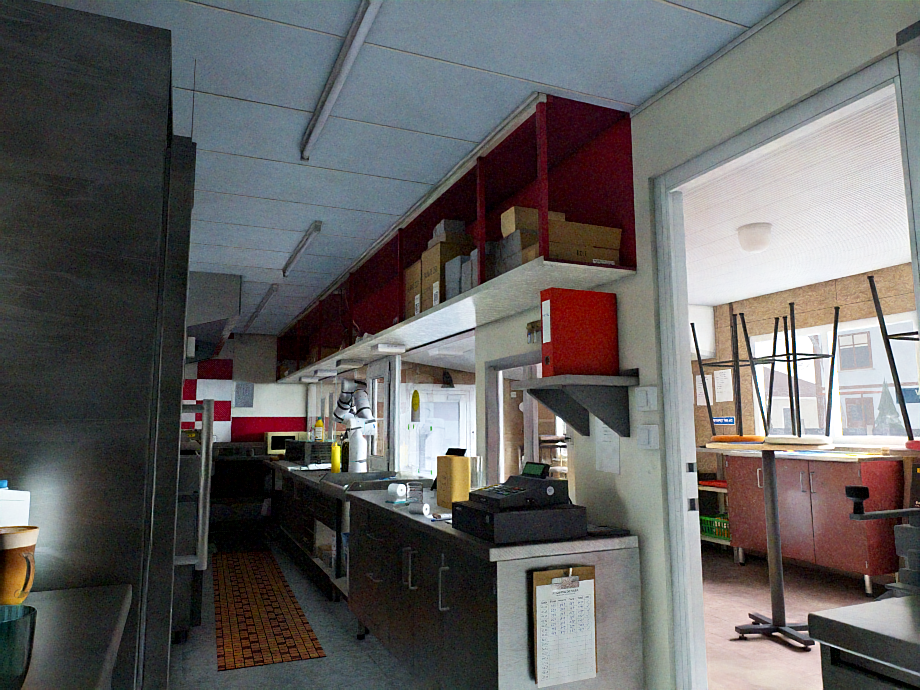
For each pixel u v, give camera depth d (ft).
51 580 3.850
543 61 6.750
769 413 12.519
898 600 3.415
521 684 6.428
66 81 4.202
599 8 5.894
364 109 7.756
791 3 5.777
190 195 4.432
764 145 6.098
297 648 11.132
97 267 4.145
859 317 16.217
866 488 3.467
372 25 6.127
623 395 7.634
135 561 4.034
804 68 5.646
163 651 4.045
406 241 13.339
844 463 14.759
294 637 11.712
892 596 14.218
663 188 7.369
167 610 4.081
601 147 8.402
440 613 7.773
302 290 18.119
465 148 8.865
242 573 16.816
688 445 7.037
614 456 7.850
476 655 6.812
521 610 6.523
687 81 6.985
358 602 11.198
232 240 13.201
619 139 8.054
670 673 6.829
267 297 18.714
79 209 4.144
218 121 8.041
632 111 7.809
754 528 16.969
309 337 27.363
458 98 7.506
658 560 7.061
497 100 7.557
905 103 4.900
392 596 9.491
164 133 4.404
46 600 3.505
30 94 4.111
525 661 6.474
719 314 20.473
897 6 4.917
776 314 18.498
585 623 6.697
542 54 6.622
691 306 20.366
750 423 19.166
